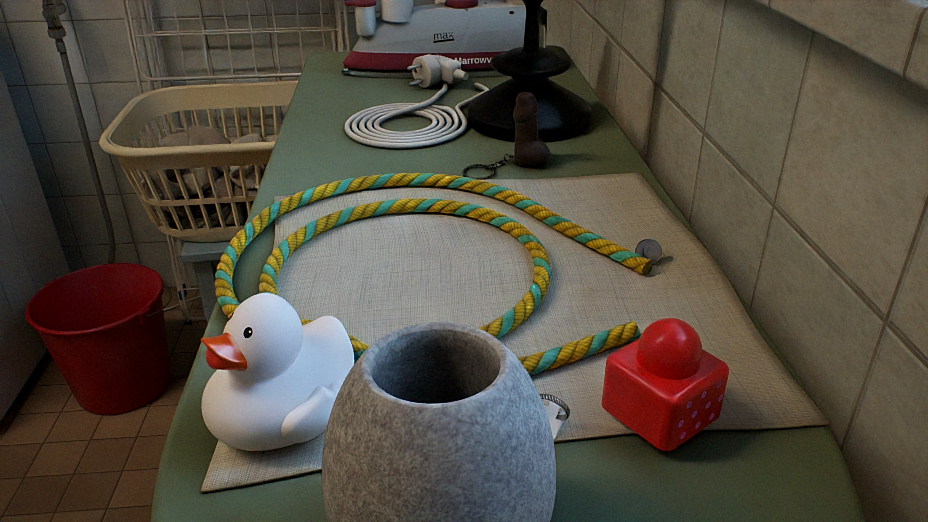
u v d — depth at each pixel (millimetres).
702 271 523
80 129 1822
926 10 343
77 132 1911
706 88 688
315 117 804
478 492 252
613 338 443
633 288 506
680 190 770
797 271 539
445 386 309
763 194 586
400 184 641
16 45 1789
